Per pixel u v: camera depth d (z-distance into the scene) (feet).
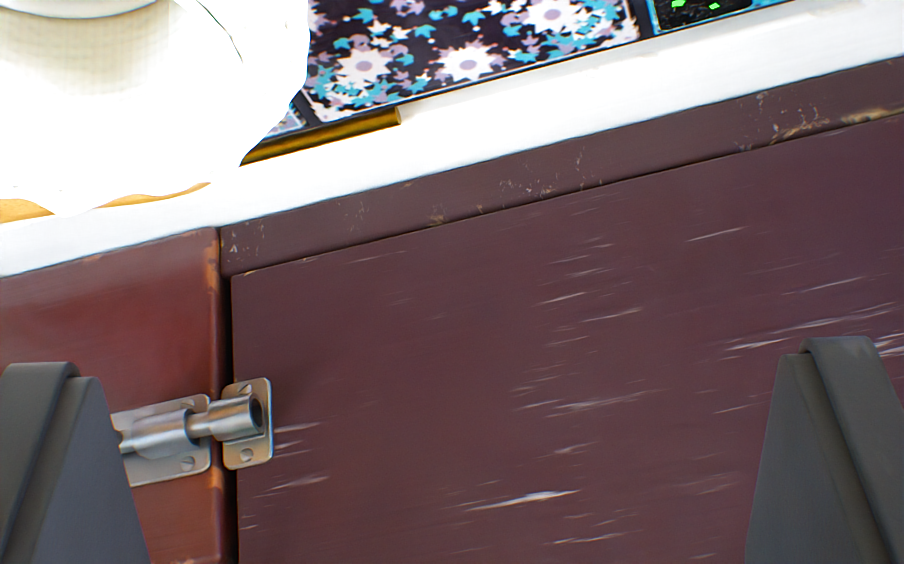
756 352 1.083
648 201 1.175
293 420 1.184
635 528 1.049
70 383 0.336
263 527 1.146
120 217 1.288
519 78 1.176
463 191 1.250
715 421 1.068
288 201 1.297
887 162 1.123
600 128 1.239
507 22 1.075
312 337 1.217
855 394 0.318
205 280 1.282
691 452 1.062
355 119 1.186
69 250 1.337
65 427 0.322
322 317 1.223
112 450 0.356
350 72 1.113
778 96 1.194
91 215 1.279
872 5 1.110
